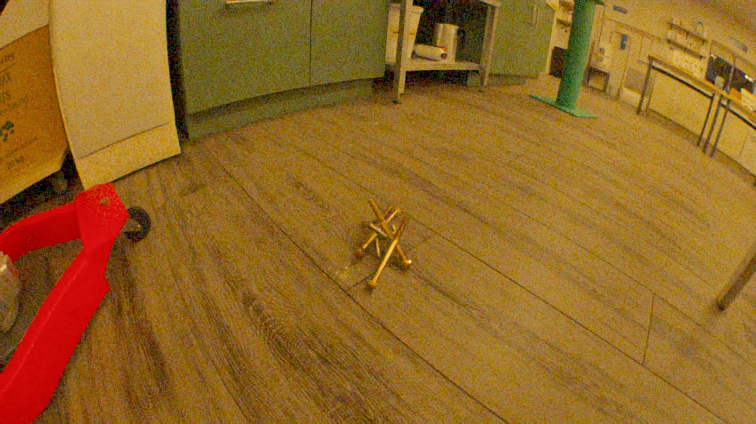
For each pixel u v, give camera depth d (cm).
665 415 21.0
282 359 29.5
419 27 167.6
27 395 10.6
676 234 56.6
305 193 56.6
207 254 41.0
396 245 43.9
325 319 34.7
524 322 35.7
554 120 128.9
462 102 127.9
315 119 92.4
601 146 107.8
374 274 39.4
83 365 21.1
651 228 57.5
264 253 42.7
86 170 47.4
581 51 138.8
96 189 36.7
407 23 94.6
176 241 42.3
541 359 31.0
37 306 21.0
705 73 273.8
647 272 44.1
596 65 414.4
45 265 27.7
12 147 32.6
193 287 35.6
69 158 68.4
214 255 41.0
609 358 30.1
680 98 304.2
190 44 56.4
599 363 29.7
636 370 27.8
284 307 35.4
